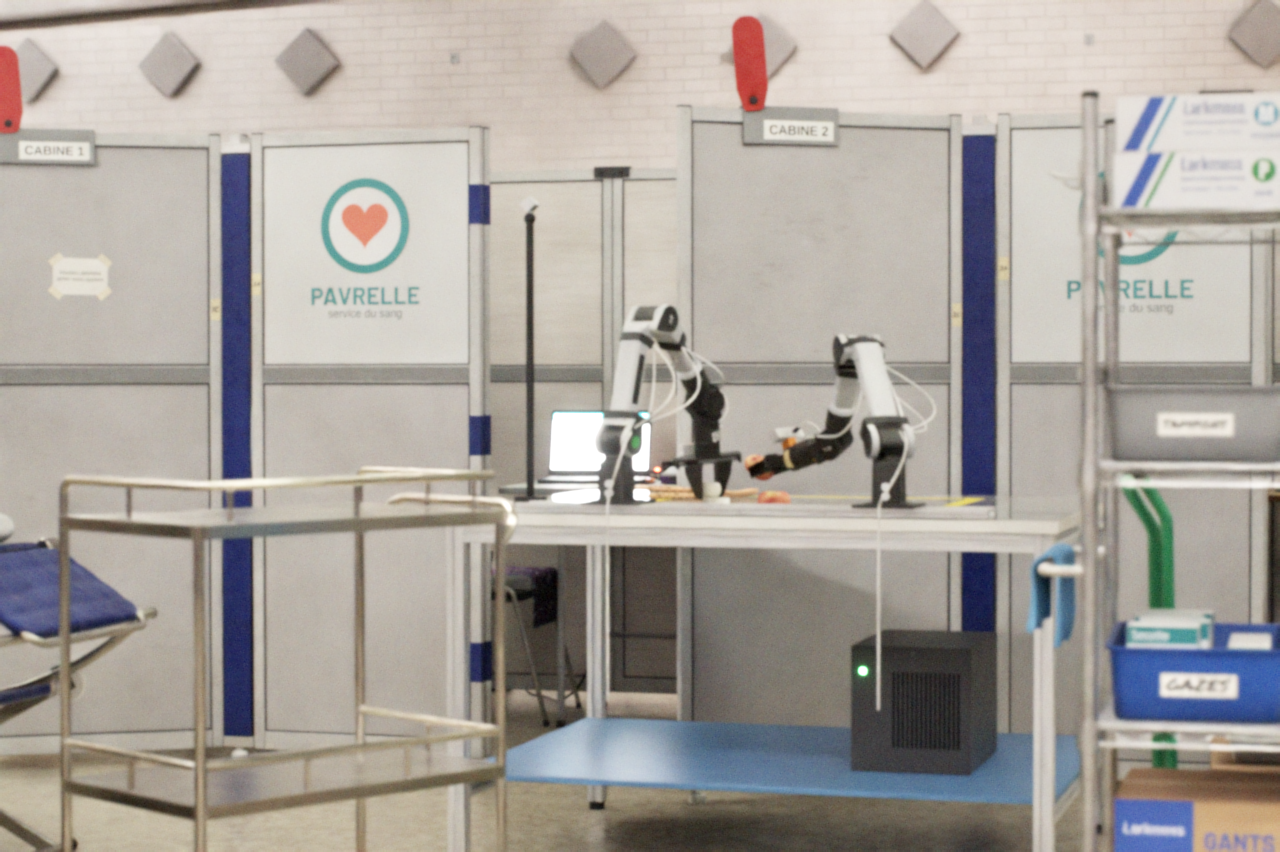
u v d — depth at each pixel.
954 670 5.539
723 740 6.081
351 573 7.219
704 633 6.581
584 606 8.609
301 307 7.244
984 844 6.001
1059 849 5.933
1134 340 6.678
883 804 6.564
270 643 7.294
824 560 6.681
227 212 7.291
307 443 7.248
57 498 7.193
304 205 7.235
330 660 7.243
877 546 5.274
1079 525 5.574
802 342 6.649
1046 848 5.189
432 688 7.158
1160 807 3.842
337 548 7.229
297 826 6.254
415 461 7.158
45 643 5.285
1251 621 6.615
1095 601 3.786
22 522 7.167
